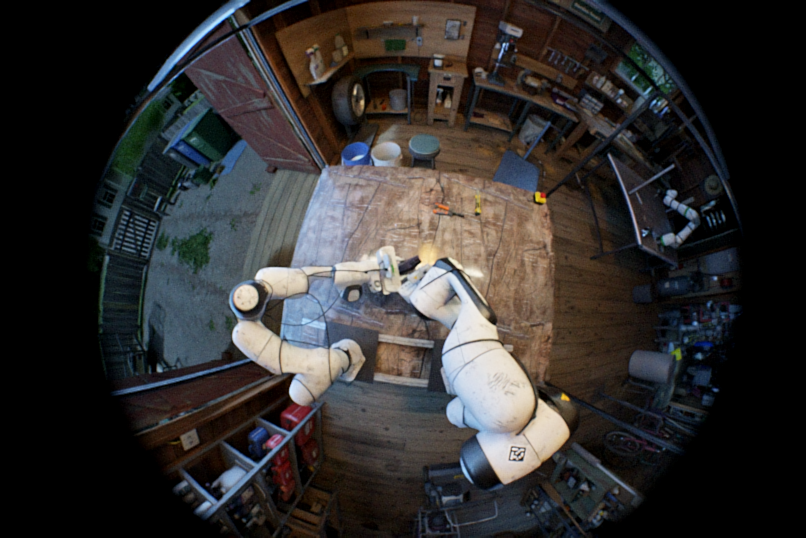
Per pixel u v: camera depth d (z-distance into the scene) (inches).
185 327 57.11
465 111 81.94
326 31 27.30
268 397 43.69
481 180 41.17
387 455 51.09
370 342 32.14
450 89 72.74
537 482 43.45
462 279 14.97
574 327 62.34
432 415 55.70
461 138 81.07
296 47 22.71
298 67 28.47
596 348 59.91
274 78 14.75
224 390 28.57
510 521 35.59
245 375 41.66
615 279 67.12
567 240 70.58
